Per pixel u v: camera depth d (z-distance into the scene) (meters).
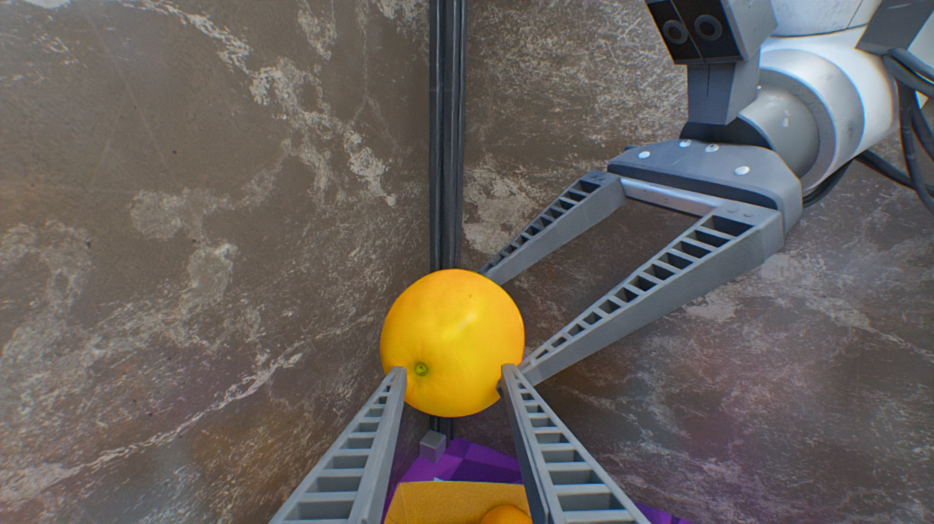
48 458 0.232
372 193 0.436
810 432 0.469
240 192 0.304
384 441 0.121
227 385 0.324
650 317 0.191
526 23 0.457
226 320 0.313
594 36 0.436
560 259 0.523
